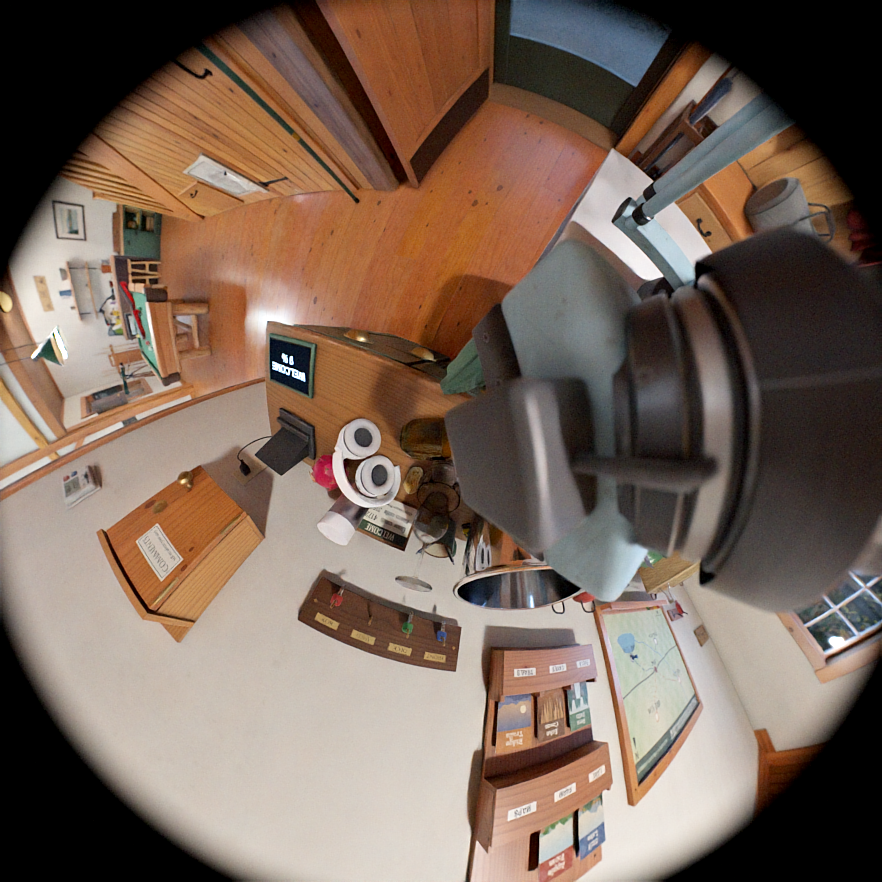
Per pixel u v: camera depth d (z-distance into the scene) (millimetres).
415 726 126
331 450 441
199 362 1335
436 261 766
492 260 722
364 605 290
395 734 105
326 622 226
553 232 547
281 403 391
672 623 428
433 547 466
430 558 471
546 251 363
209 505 176
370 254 755
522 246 641
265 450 353
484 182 431
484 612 385
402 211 583
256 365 1271
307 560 314
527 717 150
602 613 435
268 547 280
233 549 193
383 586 356
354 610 272
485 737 119
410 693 180
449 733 124
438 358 679
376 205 552
